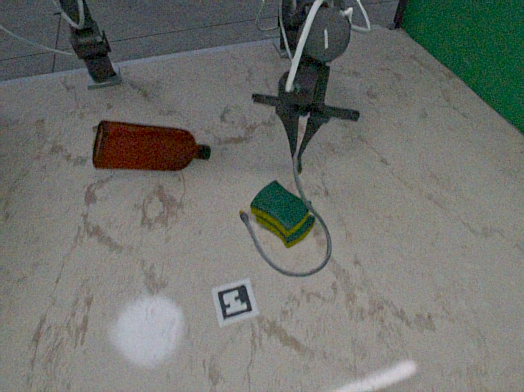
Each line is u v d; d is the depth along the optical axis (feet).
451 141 2.455
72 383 1.453
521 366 1.510
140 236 1.927
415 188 2.170
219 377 1.478
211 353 1.540
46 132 2.478
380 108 2.688
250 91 2.811
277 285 1.751
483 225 1.995
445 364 1.516
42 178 2.195
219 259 1.842
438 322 1.635
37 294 1.703
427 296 1.718
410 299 1.708
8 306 1.662
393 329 1.614
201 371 1.493
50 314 1.640
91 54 2.612
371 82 2.916
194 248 1.882
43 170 2.239
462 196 2.132
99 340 1.568
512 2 2.348
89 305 1.672
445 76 2.997
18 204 2.060
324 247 1.894
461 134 2.506
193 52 3.222
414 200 2.108
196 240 1.915
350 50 3.256
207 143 2.413
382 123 2.572
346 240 1.924
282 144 2.413
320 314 1.658
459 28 2.842
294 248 1.889
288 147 2.394
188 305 1.680
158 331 1.599
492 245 1.909
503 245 1.909
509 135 2.507
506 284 1.760
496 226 1.991
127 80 2.905
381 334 1.599
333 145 2.412
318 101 1.656
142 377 1.474
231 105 2.690
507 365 1.513
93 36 2.505
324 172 2.248
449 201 2.106
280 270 1.782
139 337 1.580
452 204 2.091
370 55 3.203
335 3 1.448
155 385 1.455
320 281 1.767
